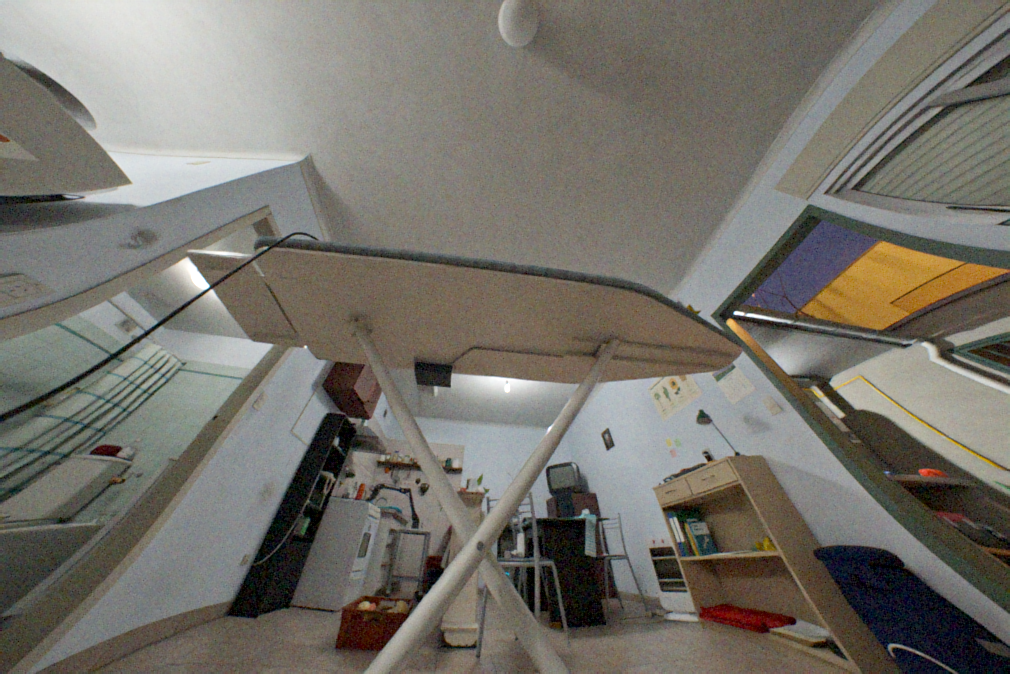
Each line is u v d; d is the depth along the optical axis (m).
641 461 2.691
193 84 1.316
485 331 0.484
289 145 1.613
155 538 0.932
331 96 1.424
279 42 1.213
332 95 1.421
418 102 1.467
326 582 1.784
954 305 2.177
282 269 0.386
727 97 1.359
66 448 1.662
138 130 1.471
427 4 1.137
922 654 0.739
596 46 1.250
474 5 1.143
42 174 0.632
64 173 0.662
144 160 1.393
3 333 0.582
